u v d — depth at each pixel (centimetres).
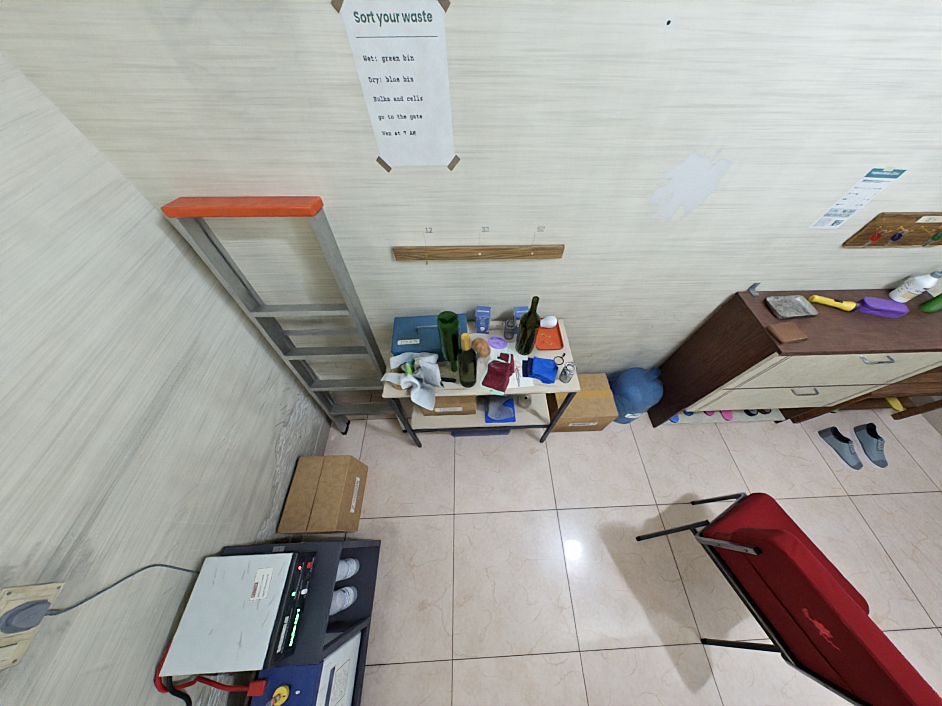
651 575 145.4
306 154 75.6
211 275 103.6
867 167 84.5
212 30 56.9
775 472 173.9
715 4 56.9
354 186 82.8
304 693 88.2
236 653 77.7
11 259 58.5
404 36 58.6
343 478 140.8
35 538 60.7
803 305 120.3
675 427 188.2
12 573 57.6
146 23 55.8
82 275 69.2
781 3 57.1
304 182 81.4
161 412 85.8
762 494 123.8
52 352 63.9
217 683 85.8
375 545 137.4
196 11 54.8
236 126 70.0
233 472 110.6
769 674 126.9
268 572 87.3
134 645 77.5
